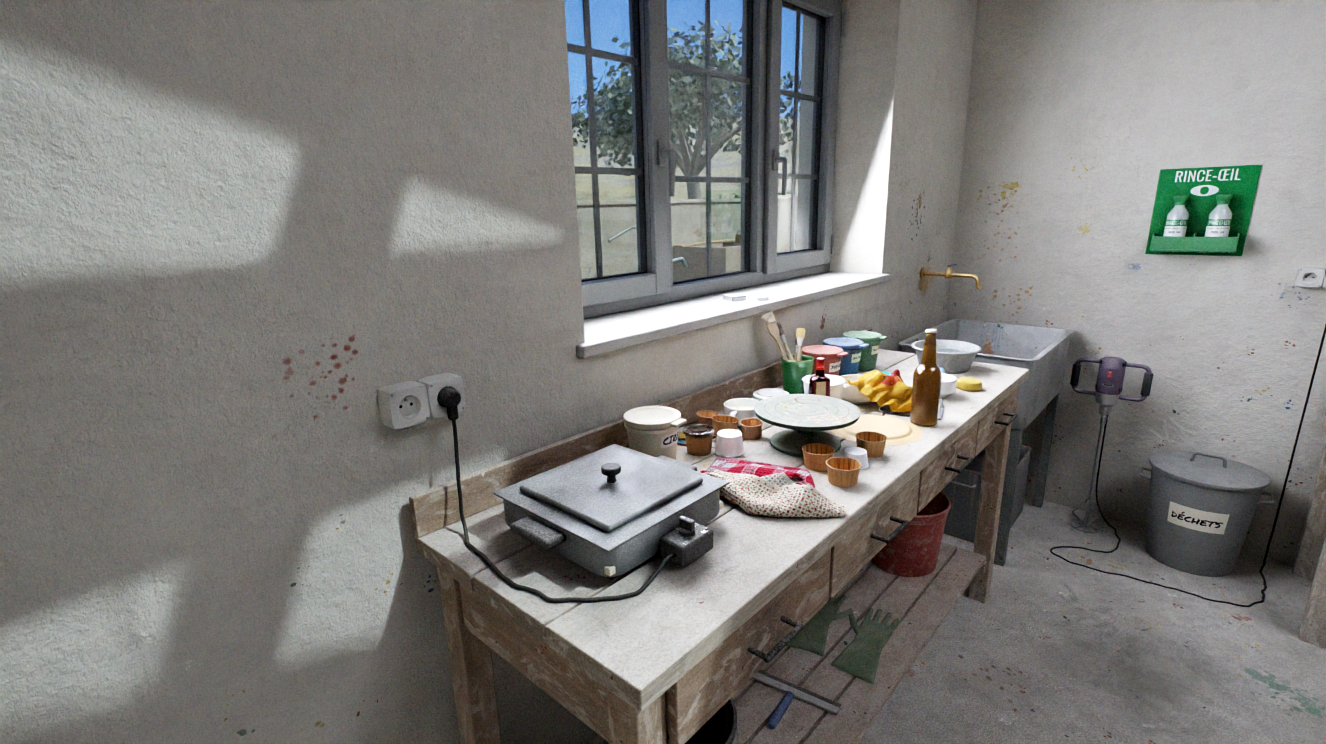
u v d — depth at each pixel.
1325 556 2.008
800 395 1.600
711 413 1.662
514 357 1.258
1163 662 2.010
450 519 1.169
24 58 0.704
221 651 0.946
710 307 1.824
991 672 1.985
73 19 0.727
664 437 1.355
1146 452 2.768
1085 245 2.758
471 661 1.168
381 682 1.153
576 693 0.921
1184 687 1.907
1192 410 2.629
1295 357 2.389
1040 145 2.792
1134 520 2.853
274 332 0.931
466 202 1.128
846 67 2.450
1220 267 2.477
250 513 0.946
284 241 0.922
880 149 2.428
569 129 1.271
